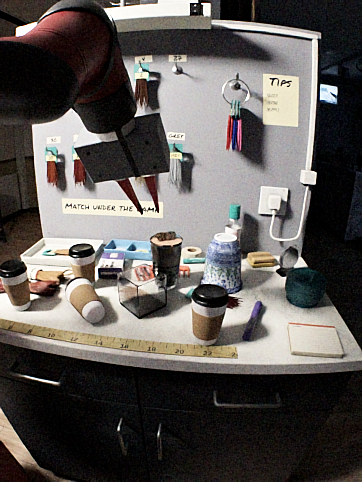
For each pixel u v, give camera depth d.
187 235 0.897
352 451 0.942
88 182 0.860
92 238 0.932
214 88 0.722
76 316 0.578
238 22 0.638
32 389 0.596
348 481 0.809
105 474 0.755
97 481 0.795
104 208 0.887
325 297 0.658
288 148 0.765
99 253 0.885
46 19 0.209
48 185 0.874
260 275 0.769
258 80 0.700
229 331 0.548
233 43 0.665
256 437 0.587
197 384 0.522
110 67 0.284
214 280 0.678
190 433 0.595
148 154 0.412
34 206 4.430
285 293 0.680
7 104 0.187
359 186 3.054
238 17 0.771
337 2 1.504
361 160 3.003
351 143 4.696
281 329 0.549
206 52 0.683
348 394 1.263
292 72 0.678
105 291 0.678
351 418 1.115
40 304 0.609
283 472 0.666
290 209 0.833
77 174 0.823
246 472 0.670
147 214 0.882
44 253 0.851
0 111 0.191
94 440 0.658
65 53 0.197
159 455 0.588
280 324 0.565
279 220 0.849
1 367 0.580
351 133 4.635
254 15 0.733
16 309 0.572
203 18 0.556
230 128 0.721
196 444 0.615
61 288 0.680
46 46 0.184
